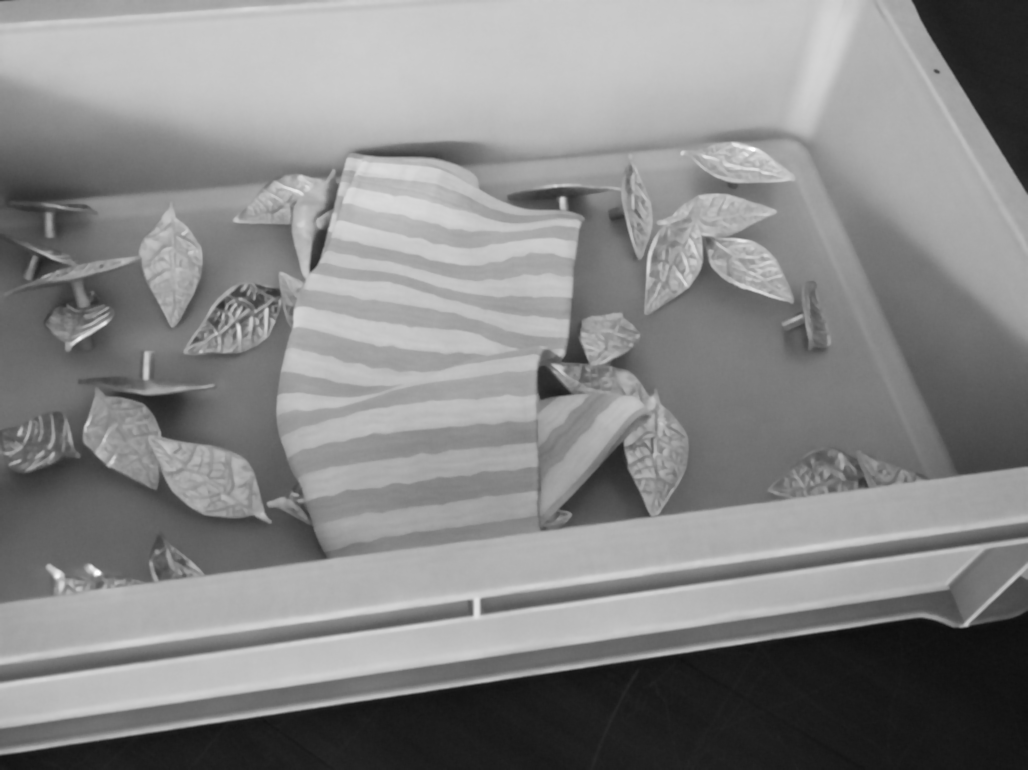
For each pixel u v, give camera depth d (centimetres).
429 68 58.5
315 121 60.2
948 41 74.8
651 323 58.3
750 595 45.4
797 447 53.8
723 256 59.3
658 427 52.0
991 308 48.8
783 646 47.8
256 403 54.2
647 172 65.4
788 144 67.2
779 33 60.6
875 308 59.3
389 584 35.4
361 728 44.9
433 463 48.0
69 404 53.7
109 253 59.8
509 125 62.8
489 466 48.4
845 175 62.1
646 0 57.3
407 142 62.6
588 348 54.1
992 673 47.4
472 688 46.1
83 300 55.7
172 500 50.7
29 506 50.2
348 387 51.4
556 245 56.7
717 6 58.4
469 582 35.6
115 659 35.7
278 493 51.1
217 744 44.3
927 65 53.1
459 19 56.3
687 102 63.7
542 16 57.0
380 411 47.9
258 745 44.3
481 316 54.4
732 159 64.0
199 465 49.7
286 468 52.0
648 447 51.4
